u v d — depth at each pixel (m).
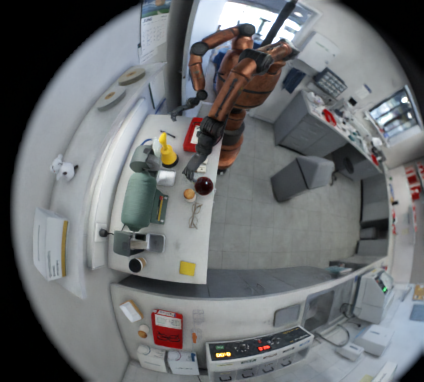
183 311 0.555
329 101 1.329
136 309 0.444
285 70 1.083
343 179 2.607
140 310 0.476
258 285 0.968
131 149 0.594
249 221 1.712
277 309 0.711
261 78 0.510
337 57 0.623
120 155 0.469
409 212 1.553
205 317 0.582
